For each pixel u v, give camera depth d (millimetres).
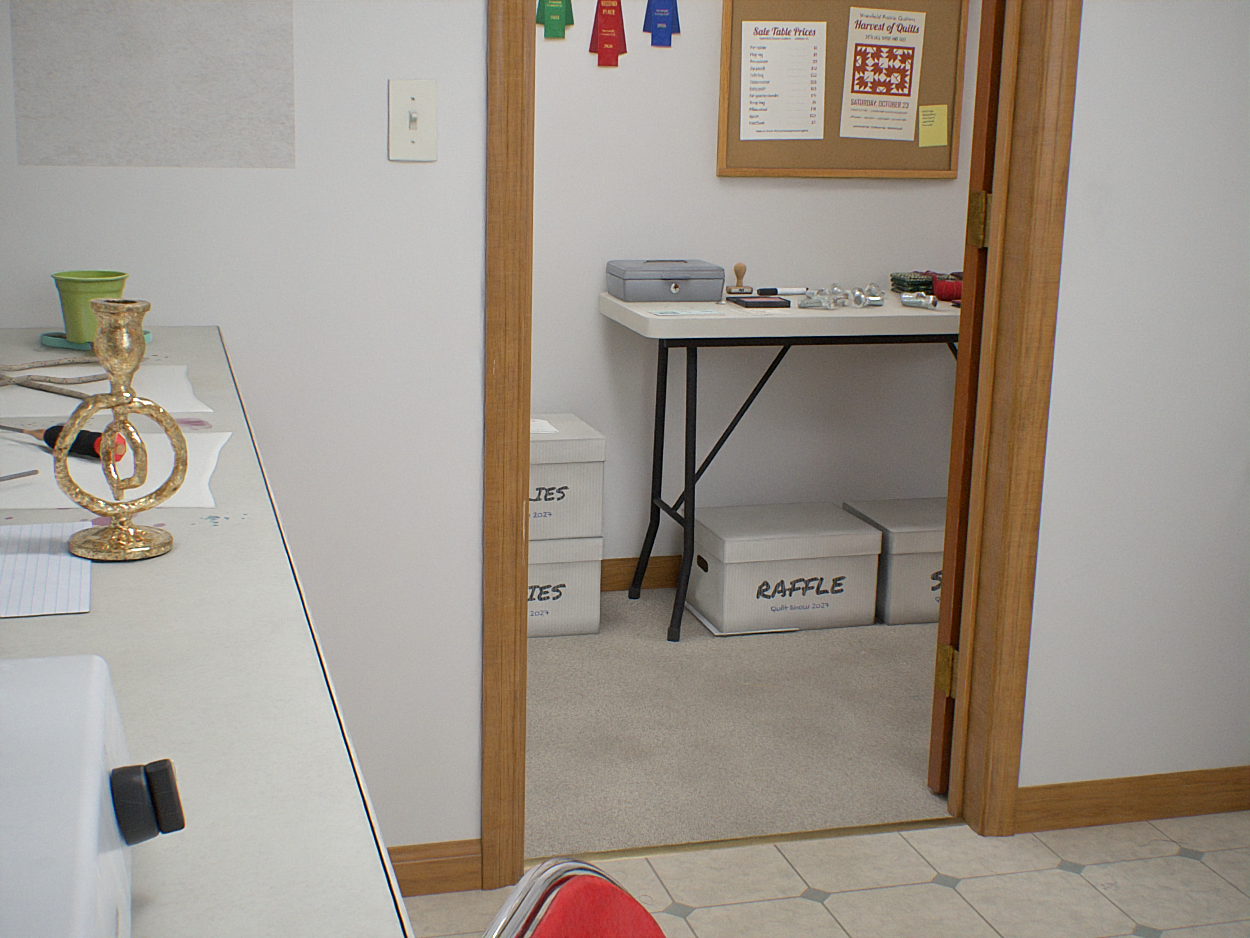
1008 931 2616
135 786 725
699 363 4241
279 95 2368
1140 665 2963
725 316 3748
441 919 2607
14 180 2300
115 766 765
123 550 1243
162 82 2323
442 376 2518
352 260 2445
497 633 2613
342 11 2366
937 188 4309
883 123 4219
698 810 3021
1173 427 2875
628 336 4175
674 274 3949
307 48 2364
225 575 1220
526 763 3208
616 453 4234
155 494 1280
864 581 4047
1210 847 2927
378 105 2407
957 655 3001
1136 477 2877
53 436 1585
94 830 645
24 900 583
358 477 2517
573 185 4056
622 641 3918
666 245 4150
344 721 956
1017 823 2953
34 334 2283
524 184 2479
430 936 2555
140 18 2298
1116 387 2828
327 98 2386
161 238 2368
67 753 708
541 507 3859
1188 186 2782
